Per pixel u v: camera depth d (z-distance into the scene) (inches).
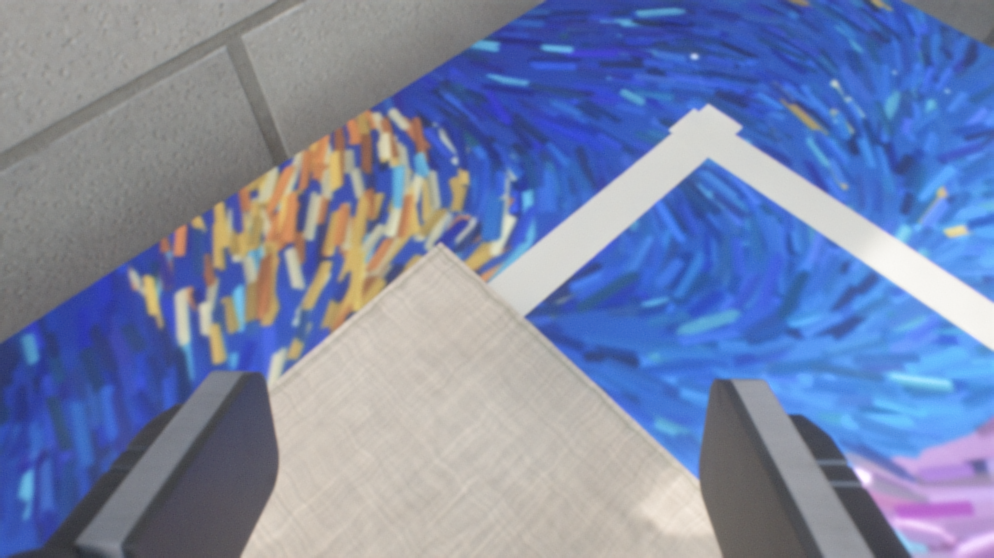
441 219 19.12
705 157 20.38
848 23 23.79
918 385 16.50
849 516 2.95
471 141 20.69
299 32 21.97
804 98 21.76
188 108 20.70
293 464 15.38
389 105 21.49
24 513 14.79
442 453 15.54
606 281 18.06
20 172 18.01
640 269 18.27
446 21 26.97
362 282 18.01
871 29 23.63
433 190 19.67
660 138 20.79
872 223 19.12
